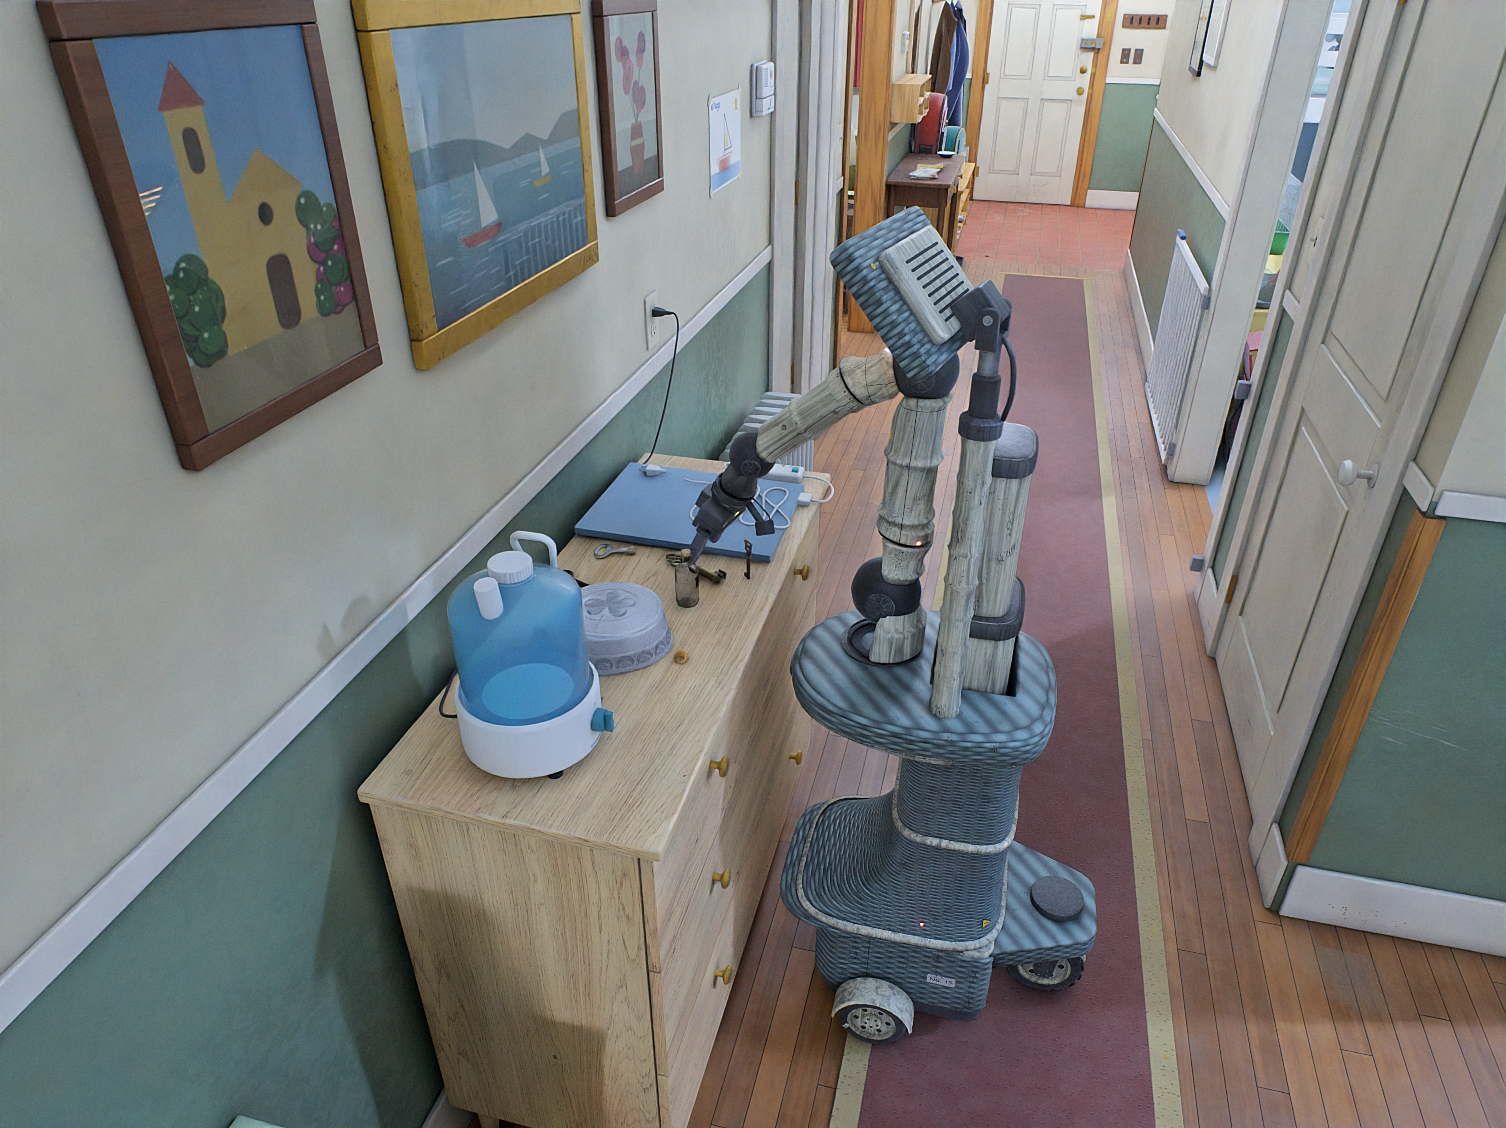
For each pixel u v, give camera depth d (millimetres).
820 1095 1841
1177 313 4254
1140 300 5806
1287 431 2582
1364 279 2175
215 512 1021
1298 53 3259
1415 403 1770
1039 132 8626
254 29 963
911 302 1194
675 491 2008
